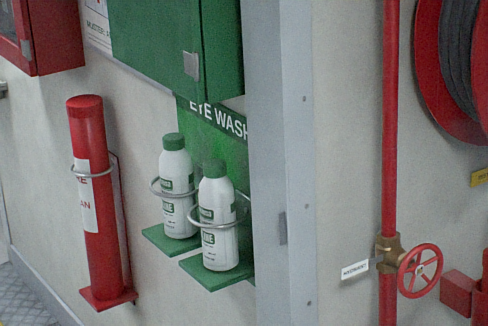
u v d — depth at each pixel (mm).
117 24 1826
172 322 2383
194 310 2245
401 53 1624
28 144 3023
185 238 1986
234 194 1820
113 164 2401
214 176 1785
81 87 2492
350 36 1551
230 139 1855
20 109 2998
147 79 2100
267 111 1559
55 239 3045
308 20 1486
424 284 1853
